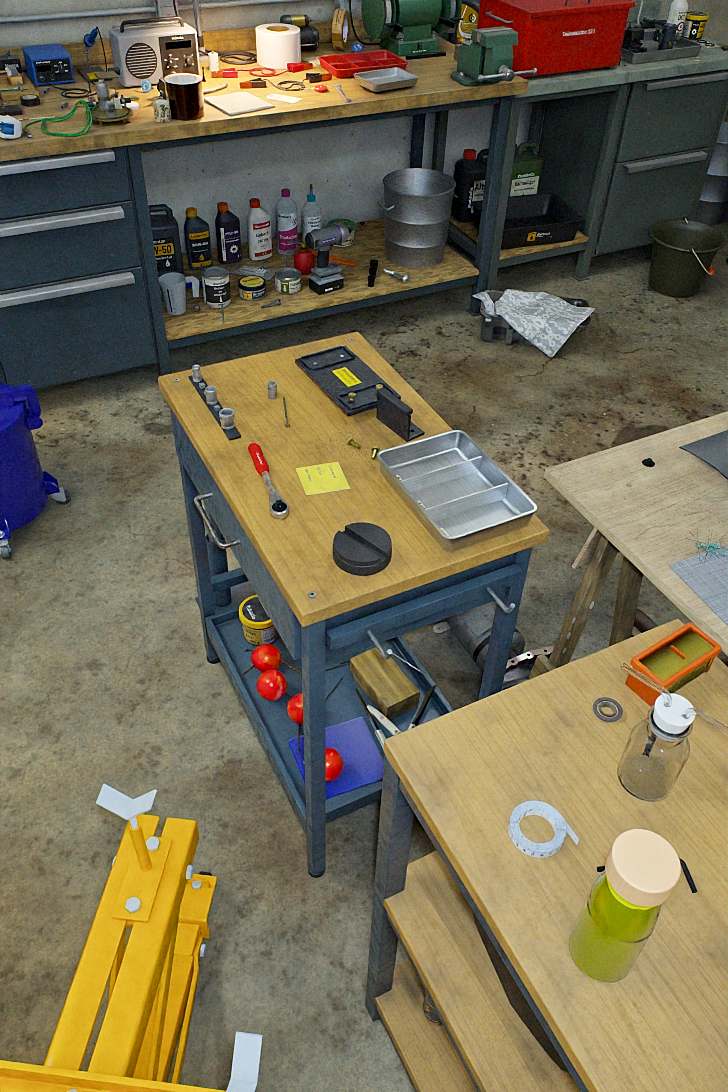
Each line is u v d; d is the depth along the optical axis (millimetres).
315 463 1539
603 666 1197
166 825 1423
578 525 2719
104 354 3003
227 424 1586
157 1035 1377
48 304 2808
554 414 3160
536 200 3911
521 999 1165
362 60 3160
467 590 1423
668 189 3827
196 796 1992
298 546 1382
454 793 1047
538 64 3175
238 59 3137
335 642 1346
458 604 1436
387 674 2006
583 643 2365
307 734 1525
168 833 1413
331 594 1308
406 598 1408
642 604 2479
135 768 2040
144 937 1292
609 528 1542
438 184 3535
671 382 3342
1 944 1741
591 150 3703
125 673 2242
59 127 2567
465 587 1426
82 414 3067
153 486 2792
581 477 1646
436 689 2010
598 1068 837
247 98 2805
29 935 1756
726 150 4177
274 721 1968
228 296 3243
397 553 1377
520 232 3651
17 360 2876
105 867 1863
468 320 3645
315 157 3620
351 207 3838
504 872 976
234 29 3168
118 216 2703
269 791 2007
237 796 1995
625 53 3409
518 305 3528
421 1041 1527
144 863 1341
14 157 2473
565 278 3954
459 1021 1198
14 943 1744
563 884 968
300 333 3524
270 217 3477
